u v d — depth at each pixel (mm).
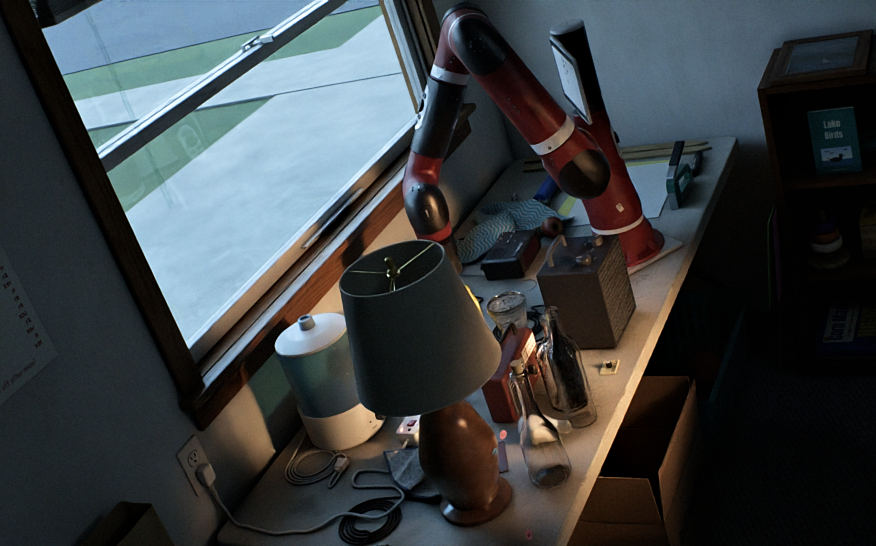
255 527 2243
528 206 3194
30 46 1908
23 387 1888
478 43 2310
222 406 2329
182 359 2225
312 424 2393
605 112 2623
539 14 3365
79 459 1992
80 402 2001
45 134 1953
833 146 2939
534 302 2734
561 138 2402
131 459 2107
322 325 2352
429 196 2475
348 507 2221
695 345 3697
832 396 3234
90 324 2032
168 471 2195
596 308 2386
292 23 2715
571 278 2370
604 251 2406
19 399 1879
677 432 2669
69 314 1988
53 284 1958
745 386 3412
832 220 3101
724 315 3431
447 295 1835
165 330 2185
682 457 2731
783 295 3550
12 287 1874
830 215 3310
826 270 3136
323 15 2822
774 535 2815
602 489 2606
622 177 2688
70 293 1992
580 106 2562
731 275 3590
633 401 2940
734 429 3245
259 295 2549
